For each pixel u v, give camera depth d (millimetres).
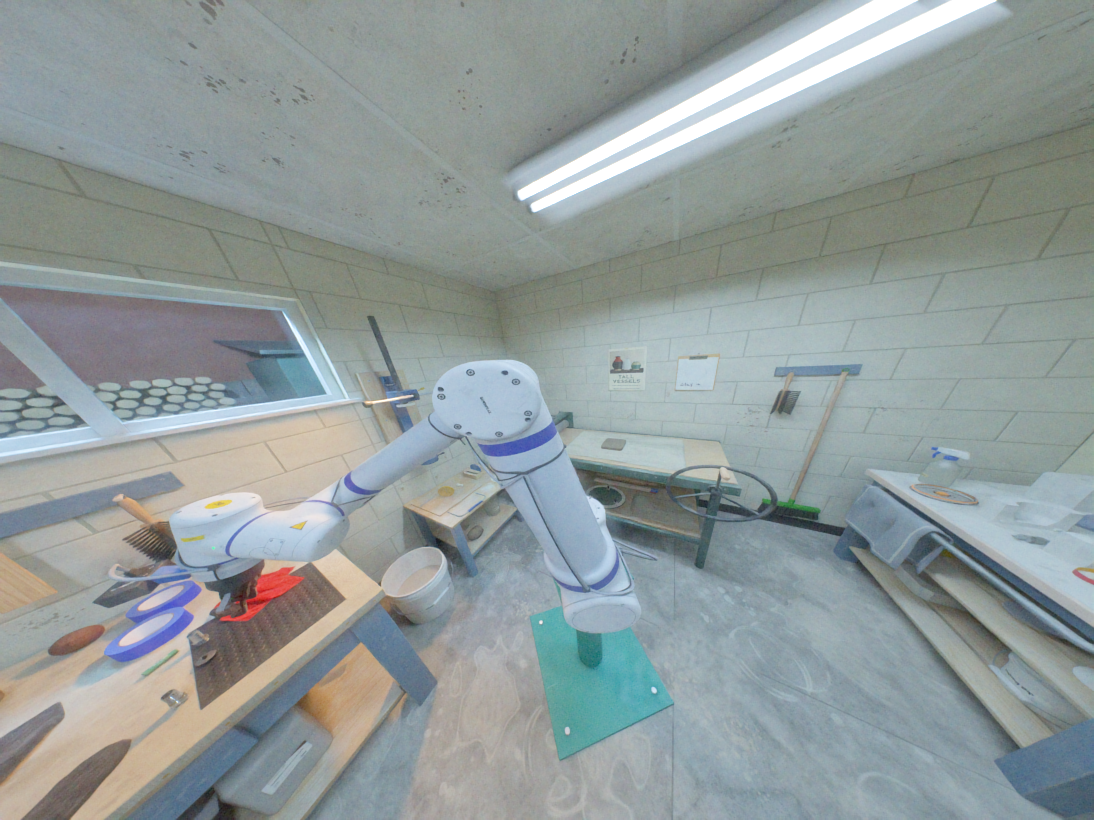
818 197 1010
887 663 923
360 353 1185
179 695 487
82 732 462
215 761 468
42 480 604
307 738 685
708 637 1050
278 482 976
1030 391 977
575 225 1075
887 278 1028
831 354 1204
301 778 675
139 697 507
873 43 434
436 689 953
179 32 393
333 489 533
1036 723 689
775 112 555
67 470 628
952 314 989
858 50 443
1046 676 630
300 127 558
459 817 679
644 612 1171
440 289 1542
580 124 605
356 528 1245
